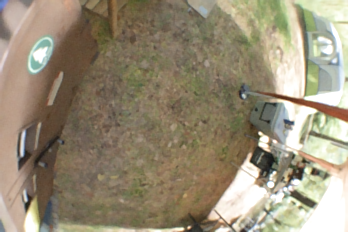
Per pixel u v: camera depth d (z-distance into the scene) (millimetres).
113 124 969
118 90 935
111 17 559
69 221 892
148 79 1013
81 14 259
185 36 1061
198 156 1430
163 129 1168
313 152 10185
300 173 1101
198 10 330
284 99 1002
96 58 805
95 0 517
